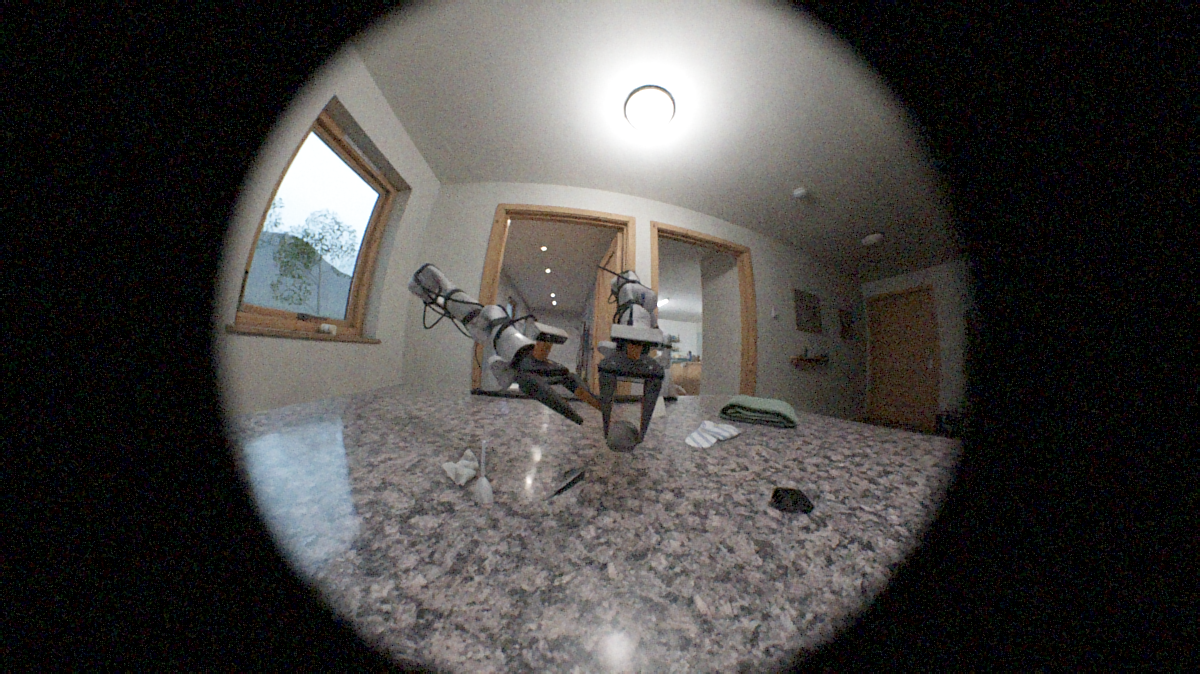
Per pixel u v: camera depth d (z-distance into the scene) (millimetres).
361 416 391
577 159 1270
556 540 193
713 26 364
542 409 782
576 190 1562
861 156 636
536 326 370
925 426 1123
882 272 1742
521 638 76
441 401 693
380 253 1026
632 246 1575
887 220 968
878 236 1156
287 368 429
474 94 714
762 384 1701
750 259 1771
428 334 1306
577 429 598
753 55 429
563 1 329
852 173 783
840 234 1431
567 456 423
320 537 82
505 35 444
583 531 212
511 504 247
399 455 292
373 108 528
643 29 438
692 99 743
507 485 291
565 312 7053
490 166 1285
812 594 77
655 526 221
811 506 185
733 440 500
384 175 891
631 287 528
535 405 830
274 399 356
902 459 199
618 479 342
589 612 106
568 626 92
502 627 82
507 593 115
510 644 70
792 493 216
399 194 1066
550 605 110
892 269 1578
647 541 195
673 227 1652
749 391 1675
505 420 608
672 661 60
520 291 4887
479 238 1414
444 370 1308
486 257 1398
